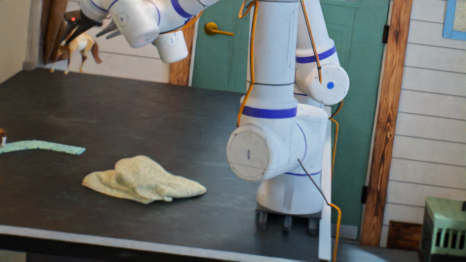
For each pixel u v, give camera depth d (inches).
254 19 112.10
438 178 203.34
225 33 197.83
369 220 203.65
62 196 118.56
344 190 203.87
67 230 108.56
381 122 201.30
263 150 111.91
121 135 146.15
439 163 202.98
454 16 199.15
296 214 119.11
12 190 118.55
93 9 125.00
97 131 146.68
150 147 142.06
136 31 121.47
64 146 136.71
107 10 124.89
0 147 132.96
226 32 197.89
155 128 151.98
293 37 113.60
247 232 114.39
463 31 199.48
